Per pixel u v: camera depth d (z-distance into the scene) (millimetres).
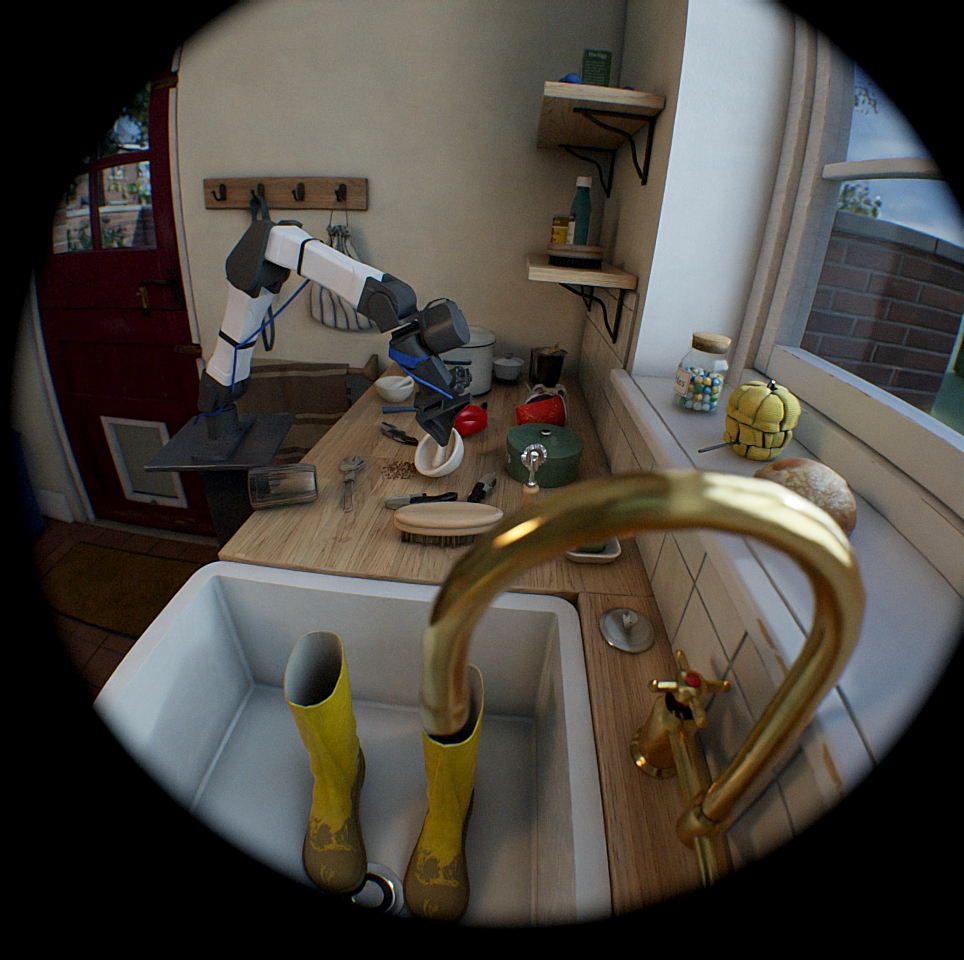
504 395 1229
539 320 1369
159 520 1825
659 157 714
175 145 1187
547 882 387
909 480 406
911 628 281
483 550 166
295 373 1368
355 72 1095
